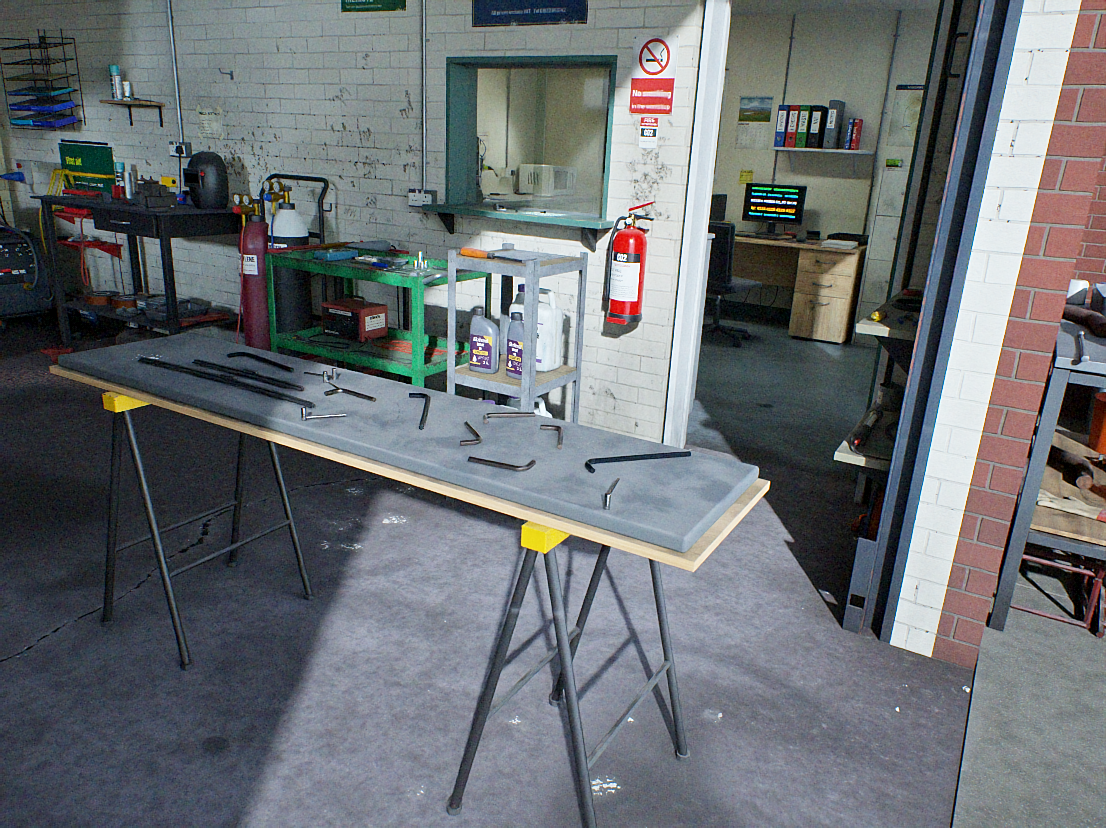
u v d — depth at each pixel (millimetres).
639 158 3395
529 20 3492
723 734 1922
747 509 1451
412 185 4036
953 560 2176
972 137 1960
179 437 3602
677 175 3330
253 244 4239
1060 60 1796
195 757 1766
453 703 1978
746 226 7050
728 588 2578
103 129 5180
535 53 3520
